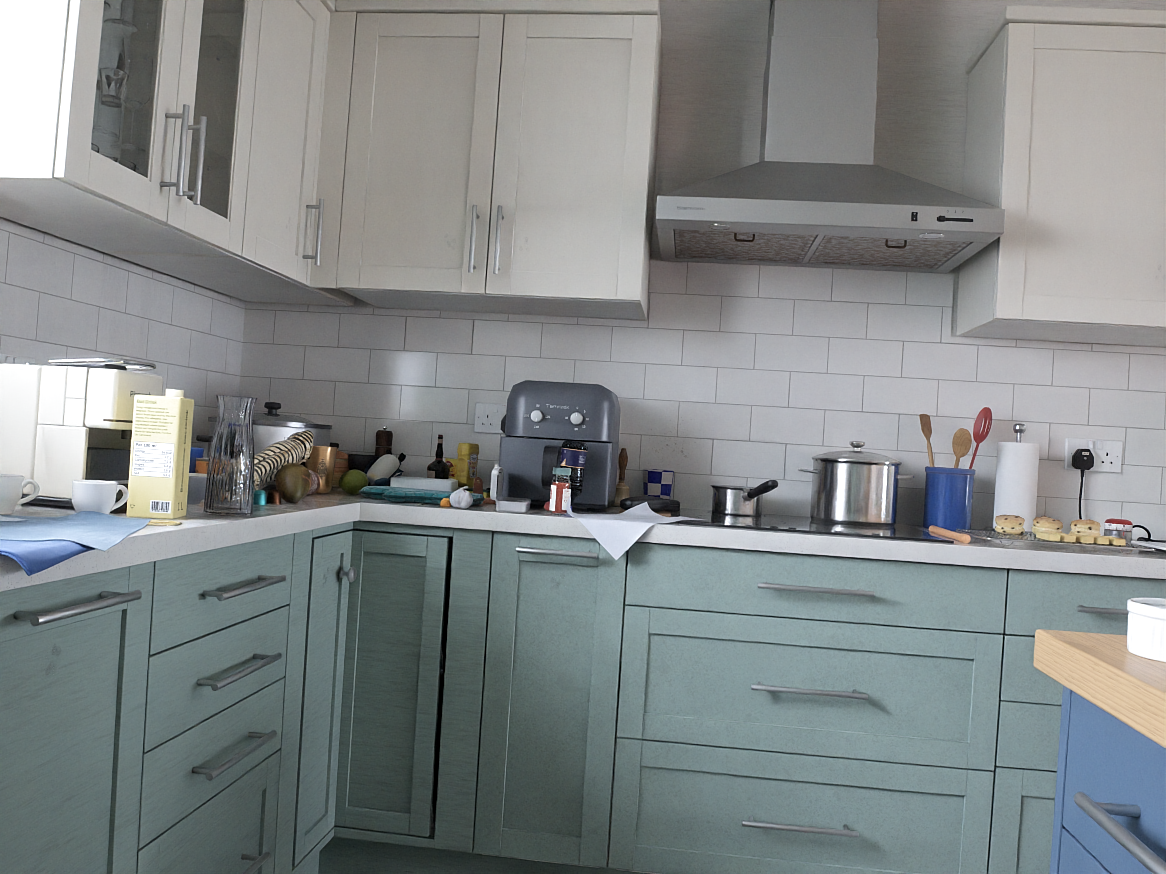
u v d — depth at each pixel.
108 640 1.234
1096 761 0.829
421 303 2.584
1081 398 2.508
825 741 1.988
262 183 2.126
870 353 2.575
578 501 2.245
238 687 1.600
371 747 2.107
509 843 2.059
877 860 1.977
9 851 1.060
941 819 1.964
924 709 1.974
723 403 2.617
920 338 2.560
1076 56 2.211
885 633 1.980
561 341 2.672
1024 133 2.213
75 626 1.163
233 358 2.733
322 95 2.405
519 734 2.070
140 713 1.304
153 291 2.303
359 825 2.098
